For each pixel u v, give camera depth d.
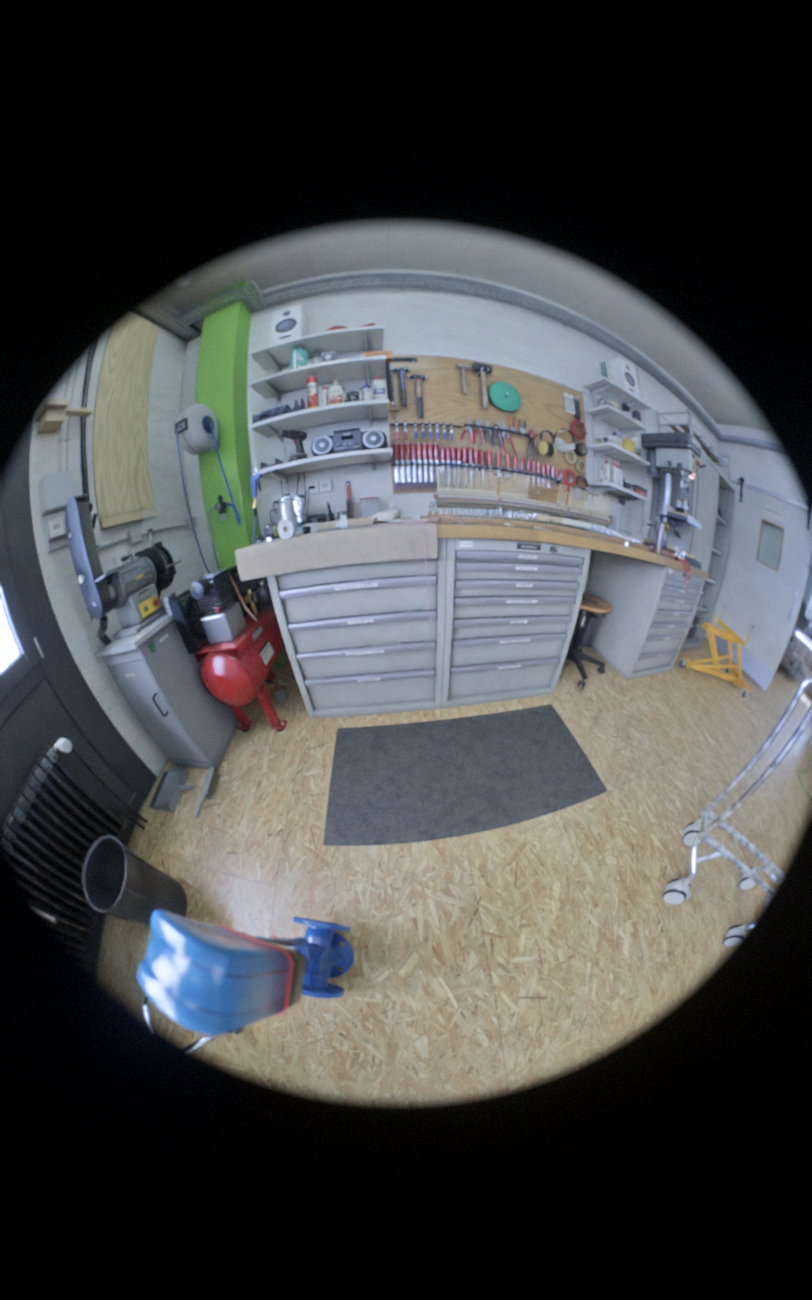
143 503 0.767
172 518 1.053
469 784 0.942
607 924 0.355
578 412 0.941
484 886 0.601
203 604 0.856
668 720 1.005
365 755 1.100
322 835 0.787
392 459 1.226
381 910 0.561
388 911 0.558
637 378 0.586
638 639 1.246
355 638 1.100
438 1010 0.258
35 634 0.269
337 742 1.168
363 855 0.727
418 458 1.208
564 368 0.757
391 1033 0.191
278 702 1.435
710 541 0.976
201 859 0.623
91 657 0.584
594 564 1.577
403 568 0.948
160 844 0.615
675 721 0.982
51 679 0.354
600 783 0.825
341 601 1.003
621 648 1.420
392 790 0.945
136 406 0.395
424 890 0.614
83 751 0.483
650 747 0.900
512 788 0.898
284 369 0.793
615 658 1.491
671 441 0.629
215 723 1.060
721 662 1.368
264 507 1.317
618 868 0.508
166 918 0.105
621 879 0.468
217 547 1.240
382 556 0.863
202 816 0.785
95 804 0.413
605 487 1.176
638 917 0.316
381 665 1.187
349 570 0.937
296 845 0.745
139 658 0.636
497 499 1.140
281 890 0.593
